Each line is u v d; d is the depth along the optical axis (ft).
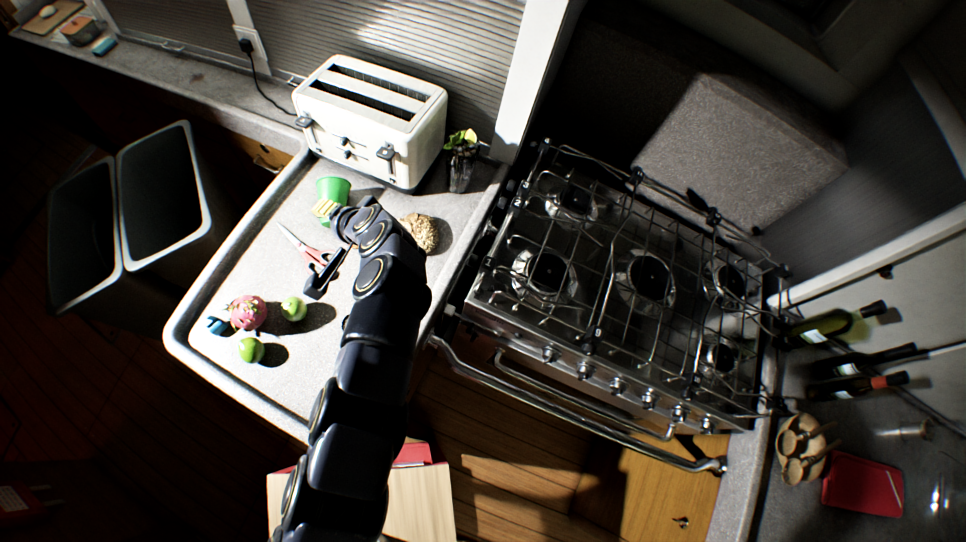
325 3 2.214
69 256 2.699
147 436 4.311
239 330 2.276
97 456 4.039
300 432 1.993
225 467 4.344
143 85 3.120
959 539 1.959
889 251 1.690
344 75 2.503
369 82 2.475
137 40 3.349
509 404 5.174
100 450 4.085
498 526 4.475
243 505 4.181
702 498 2.525
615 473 4.037
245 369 2.182
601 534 3.610
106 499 3.465
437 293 2.438
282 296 2.407
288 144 2.996
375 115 2.228
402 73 2.571
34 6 3.593
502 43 2.032
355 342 0.759
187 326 2.234
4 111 6.436
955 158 1.234
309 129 2.501
